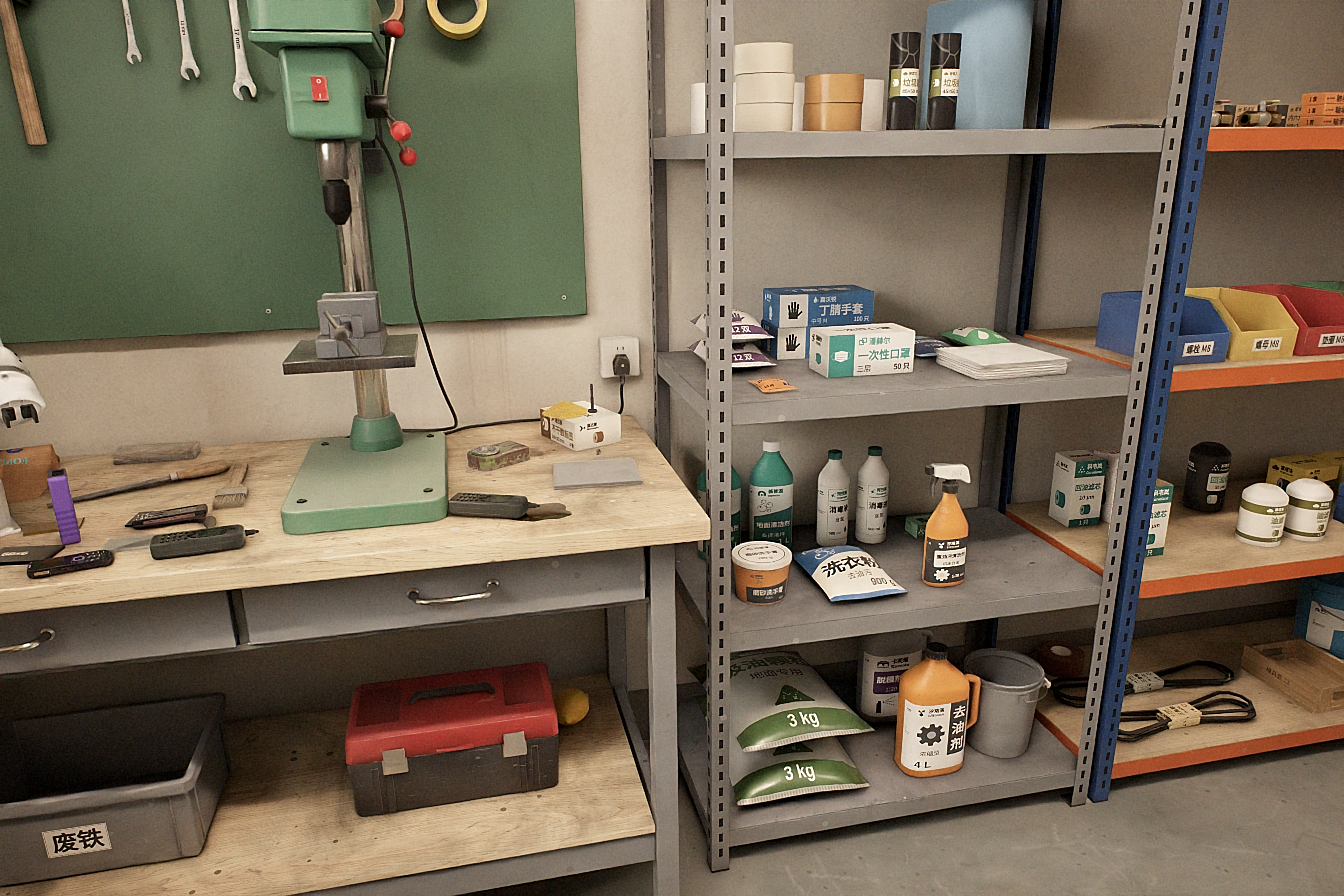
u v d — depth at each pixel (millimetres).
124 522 1554
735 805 2034
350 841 1732
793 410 1710
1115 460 2284
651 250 2056
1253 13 2228
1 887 1634
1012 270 2275
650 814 1792
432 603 1480
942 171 2167
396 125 1410
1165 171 1736
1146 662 2578
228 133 1786
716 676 1837
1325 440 2662
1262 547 2175
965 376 1856
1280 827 2088
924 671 2068
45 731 1840
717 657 1825
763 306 2104
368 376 1752
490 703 1842
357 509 1497
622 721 2163
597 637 2319
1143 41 2185
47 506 1632
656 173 2015
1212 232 2378
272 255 1866
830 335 1835
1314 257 2471
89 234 1783
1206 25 1673
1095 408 2454
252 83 1742
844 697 2432
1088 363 1953
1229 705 2373
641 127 1986
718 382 1658
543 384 2101
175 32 1719
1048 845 2045
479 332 2035
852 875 1968
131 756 1894
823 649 2482
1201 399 2523
